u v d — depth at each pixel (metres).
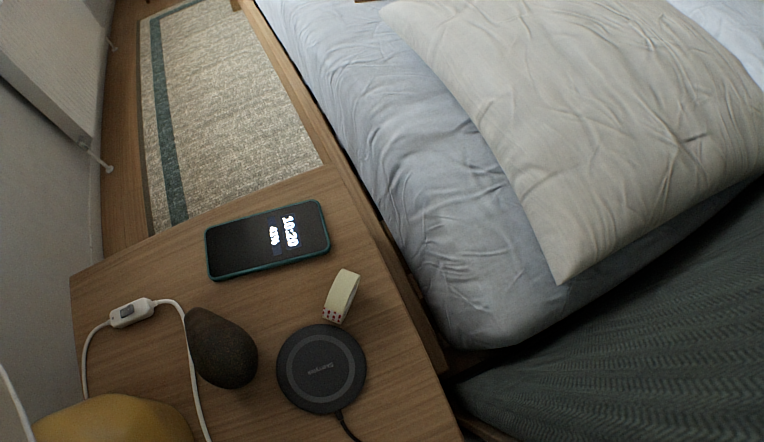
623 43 0.236
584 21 0.254
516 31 0.272
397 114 0.383
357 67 0.423
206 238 0.375
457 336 0.391
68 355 0.702
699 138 0.208
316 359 0.316
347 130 0.499
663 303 0.191
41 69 0.772
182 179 1.074
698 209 0.296
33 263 0.687
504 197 0.329
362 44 0.438
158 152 1.137
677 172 0.209
